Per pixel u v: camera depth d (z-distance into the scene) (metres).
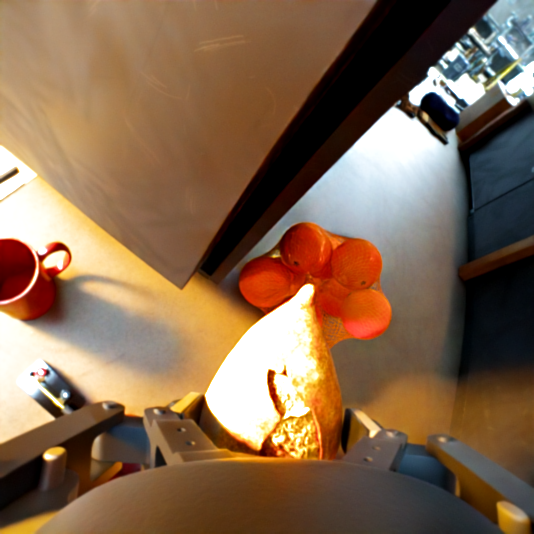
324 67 0.108
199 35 0.117
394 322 0.628
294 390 0.114
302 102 0.125
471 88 5.967
